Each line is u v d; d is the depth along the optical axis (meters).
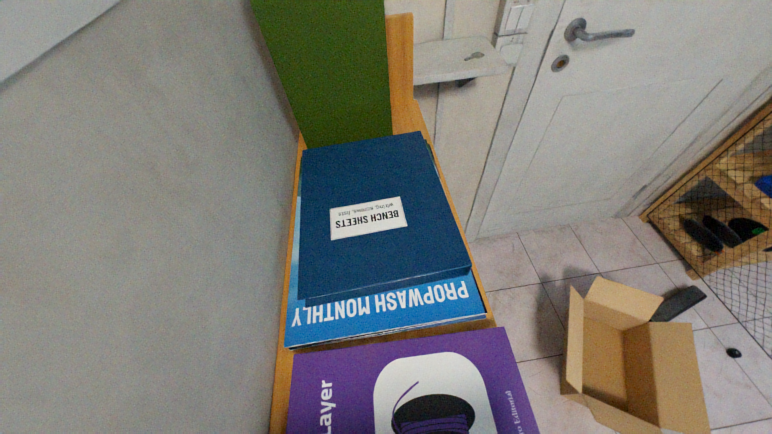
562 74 0.784
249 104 0.307
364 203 0.340
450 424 0.225
